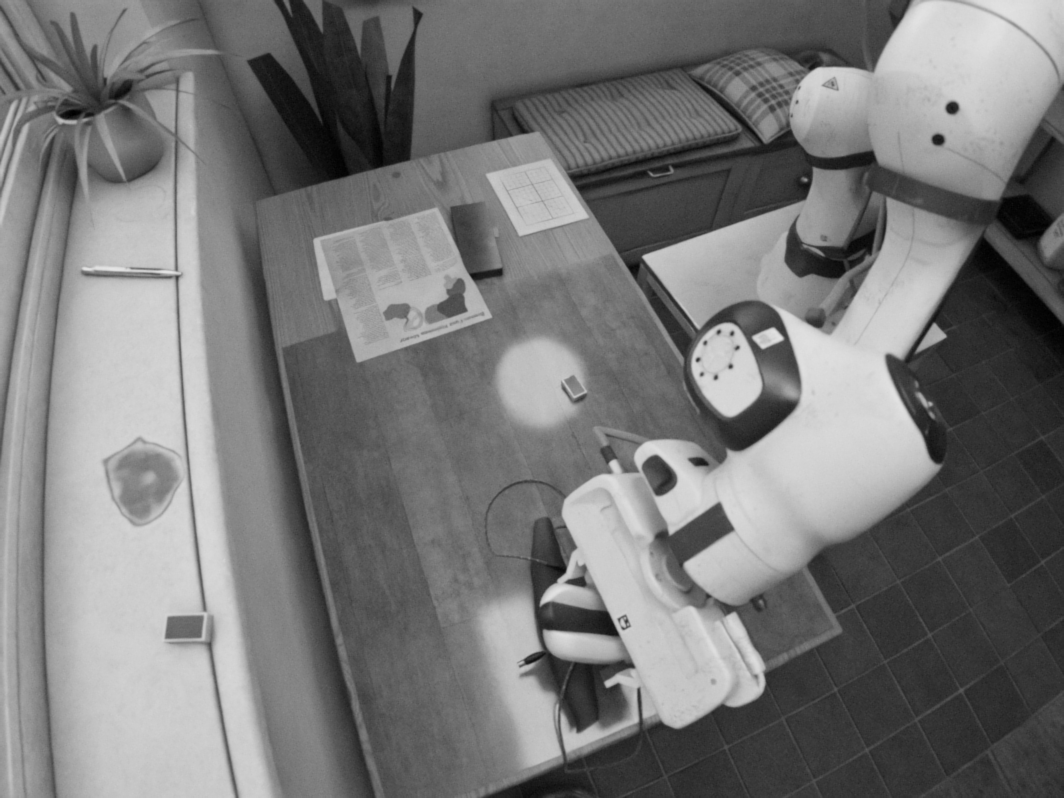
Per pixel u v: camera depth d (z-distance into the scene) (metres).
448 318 0.903
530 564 0.714
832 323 0.929
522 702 0.633
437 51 1.521
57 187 0.650
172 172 0.705
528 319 0.904
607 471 0.777
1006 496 1.556
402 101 1.143
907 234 0.398
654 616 0.428
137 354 0.558
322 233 1.000
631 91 1.642
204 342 0.573
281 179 1.666
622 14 1.612
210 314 0.711
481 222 0.987
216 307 0.746
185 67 0.910
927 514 1.531
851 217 0.747
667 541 0.394
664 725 1.272
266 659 0.532
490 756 0.604
